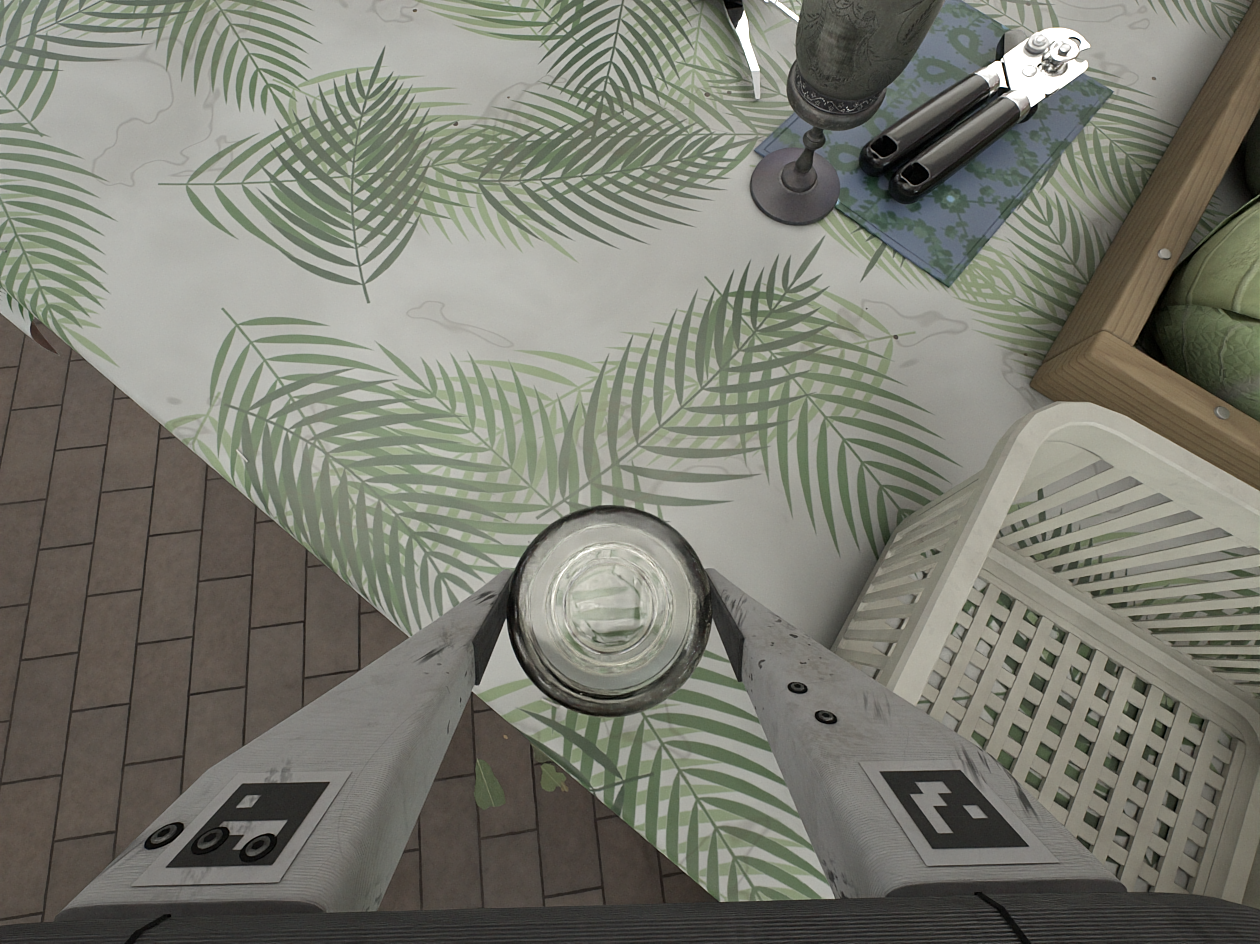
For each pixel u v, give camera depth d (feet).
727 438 1.115
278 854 0.214
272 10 1.408
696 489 1.081
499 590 0.518
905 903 0.176
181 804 0.240
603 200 1.273
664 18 1.446
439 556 1.028
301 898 0.197
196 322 1.149
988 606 1.026
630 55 1.405
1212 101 1.302
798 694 0.332
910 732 0.294
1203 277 1.027
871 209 1.283
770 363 1.167
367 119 1.317
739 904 0.177
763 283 1.221
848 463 1.108
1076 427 0.710
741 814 0.923
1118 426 0.702
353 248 1.212
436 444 1.090
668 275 1.219
